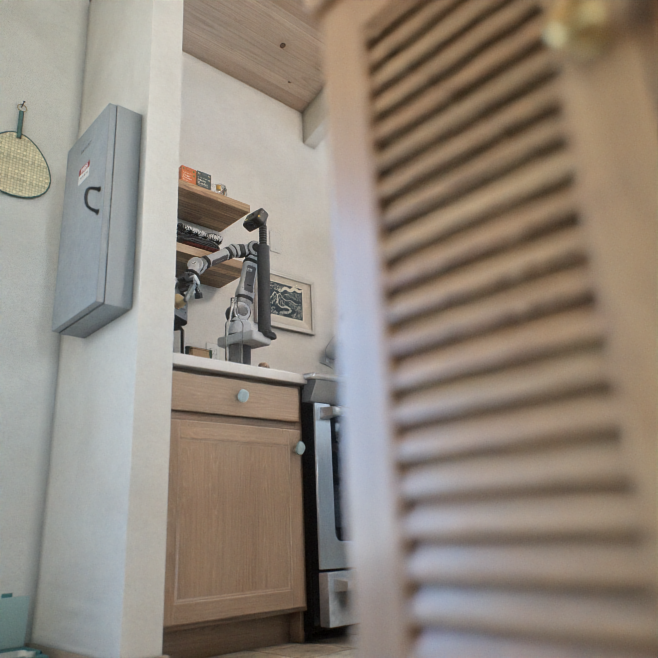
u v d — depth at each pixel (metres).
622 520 0.326
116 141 2.040
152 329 1.902
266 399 2.229
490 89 0.445
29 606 2.067
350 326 0.502
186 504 1.929
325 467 2.264
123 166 2.033
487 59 0.450
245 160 3.330
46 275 2.387
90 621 1.757
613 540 0.336
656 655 0.311
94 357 2.079
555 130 0.397
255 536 2.064
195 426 2.010
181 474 1.943
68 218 2.174
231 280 2.908
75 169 2.211
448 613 0.393
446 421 0.430
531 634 0.362
